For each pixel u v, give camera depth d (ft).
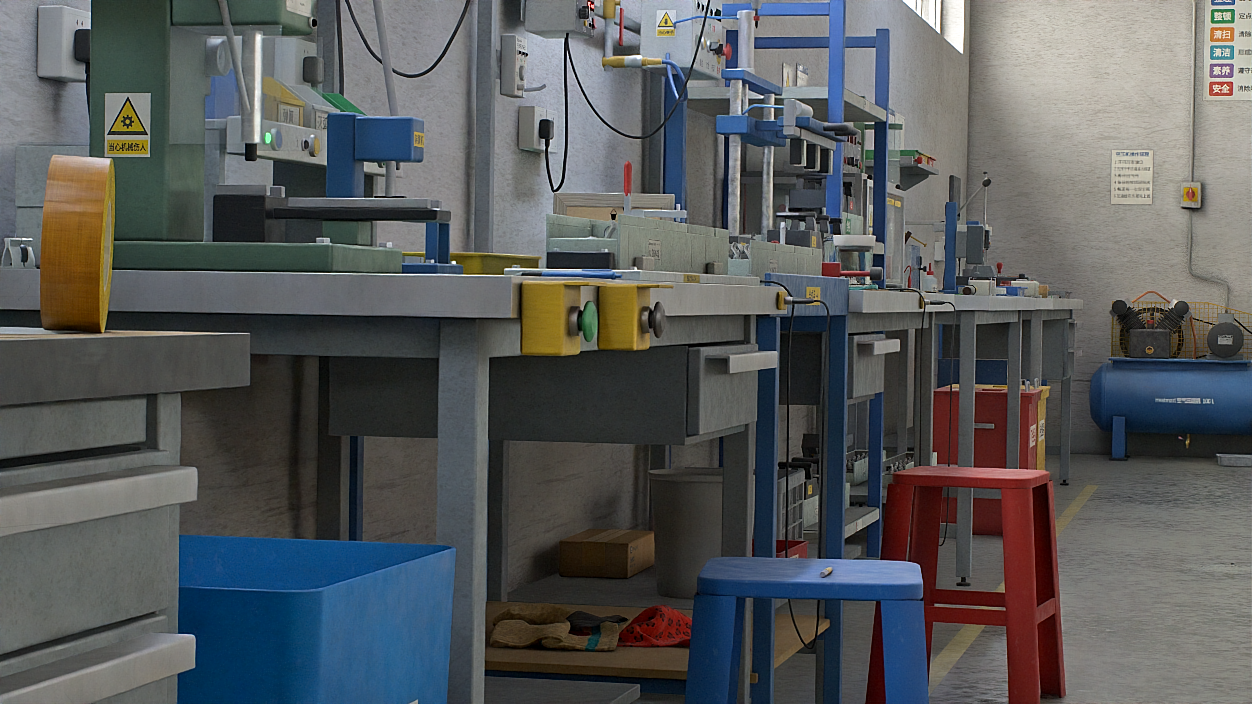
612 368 11.243
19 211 9.726
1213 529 29.519
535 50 17.332
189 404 11.757
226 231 8.639
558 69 17.920
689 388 11.172
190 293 8.177
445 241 9.558
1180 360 42.091
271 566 7.926
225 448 12.185
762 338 12.865
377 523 14.357
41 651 5.502
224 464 12.177
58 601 5.570
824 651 15.155
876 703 16.196
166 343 5.879
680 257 11.283
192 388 6.030
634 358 11.219
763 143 19.270
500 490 15.919
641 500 20.681
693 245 11.543
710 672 9.973
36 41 10.199
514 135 16.878
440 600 7.592
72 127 10.527
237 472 12.337
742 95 20.515
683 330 11.174
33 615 5.456
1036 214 43.986
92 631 5.813
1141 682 17.473
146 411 6.192
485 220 15.847
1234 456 41.689
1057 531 28.932
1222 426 41.988
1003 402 28.274
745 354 11.588
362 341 8.189
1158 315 43.541
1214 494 35.000
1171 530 29.301
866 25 32.277
